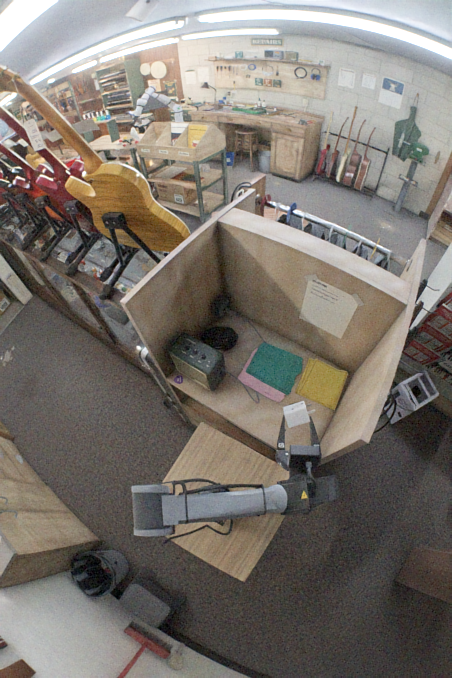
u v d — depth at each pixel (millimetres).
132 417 1858
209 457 822
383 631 1100
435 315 1237
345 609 1228
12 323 2321
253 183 804
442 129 1665
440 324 1272
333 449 596
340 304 709
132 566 1423
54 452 1756
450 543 1312
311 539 1467
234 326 1037
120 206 759
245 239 719
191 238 674
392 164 2529
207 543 710
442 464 1578
